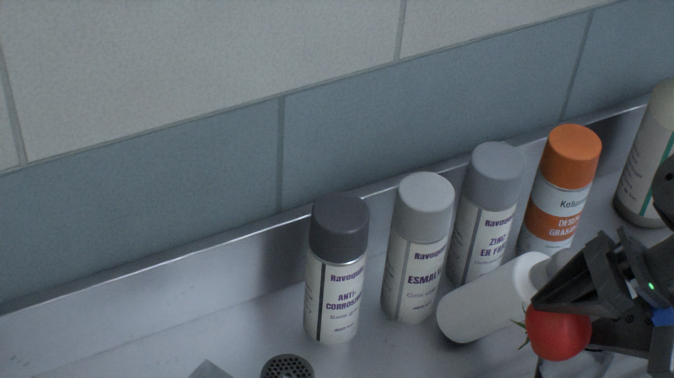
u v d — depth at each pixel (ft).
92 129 3.137
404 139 3.890
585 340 2.976
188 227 3.660
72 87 2.991
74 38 2.876
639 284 2.688
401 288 3.854
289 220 3.820
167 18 2.979
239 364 3.828
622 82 4.314
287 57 3.310
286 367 3.811
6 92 2.895
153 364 3.806
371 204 3.977
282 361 3.822
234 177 3.590
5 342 3.537
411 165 4.025
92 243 3.486
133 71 3.055
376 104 3.675
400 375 3.836
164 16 2.969
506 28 3.720
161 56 3.066
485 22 3.643
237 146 3.489
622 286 2.752
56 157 3.147
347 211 3.514
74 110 3.053
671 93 4.017
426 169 4.053
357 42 3.412
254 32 3.171
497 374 3.865
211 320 3.961
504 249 4.040
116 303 3.671
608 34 4.034
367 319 4.009
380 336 3.955
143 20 2.944
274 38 3.227
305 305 3.844
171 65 3.108
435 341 3.954
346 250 3.506
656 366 2.628
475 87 3.873
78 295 3.545
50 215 3.304
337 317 3.774
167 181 3.447
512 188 3.724
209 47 3.129
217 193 3.607
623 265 2.785
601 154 4.521
